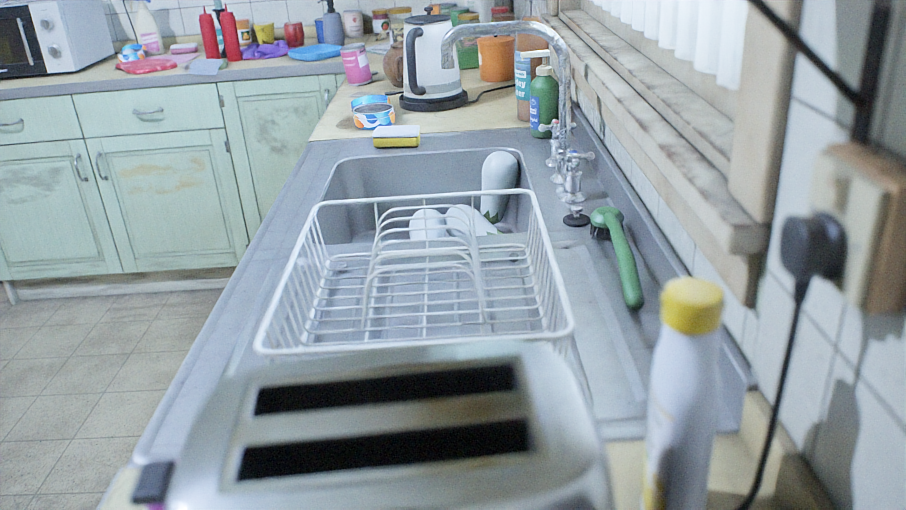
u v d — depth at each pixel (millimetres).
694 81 920
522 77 1588
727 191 665
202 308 2769
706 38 778
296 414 426
